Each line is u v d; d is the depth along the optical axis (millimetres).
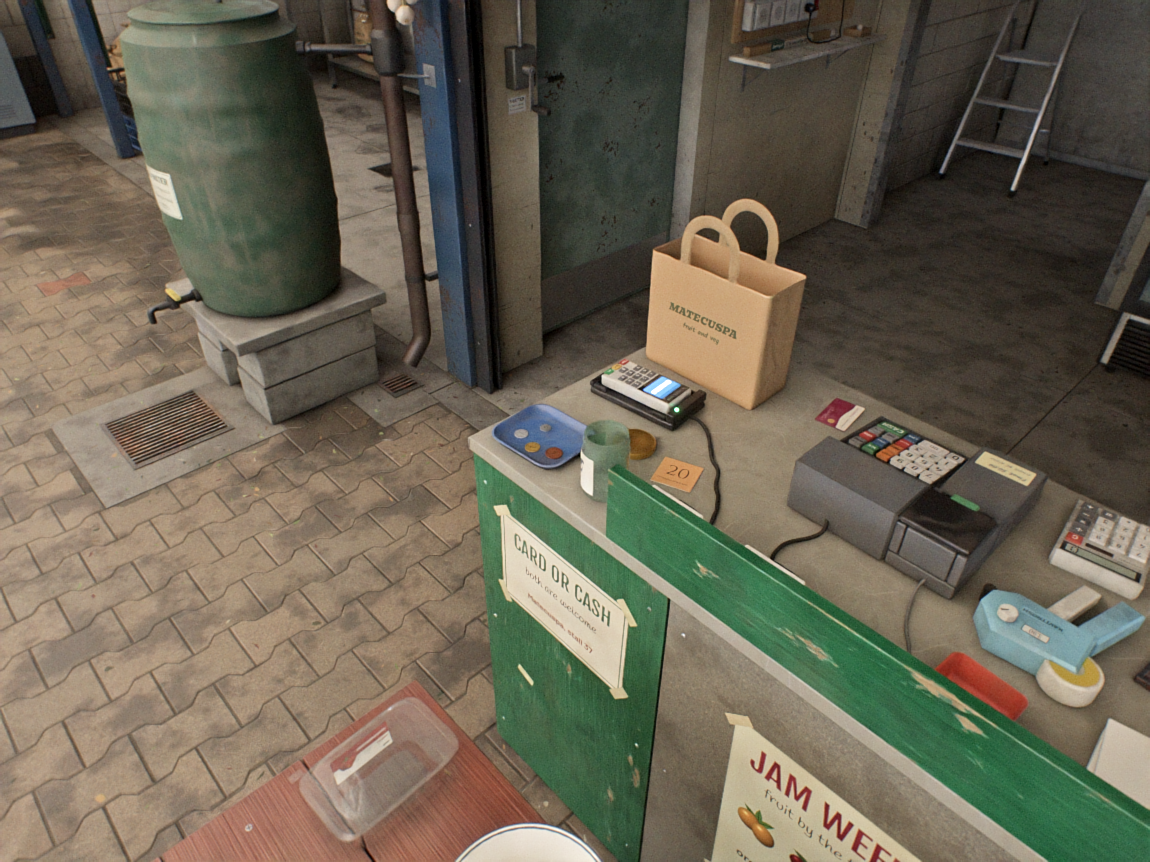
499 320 2951
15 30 5530
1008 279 3801
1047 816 752
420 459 2666
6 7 5445
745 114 3434
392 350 3227
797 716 978
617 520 1090
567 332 3357
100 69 4798
